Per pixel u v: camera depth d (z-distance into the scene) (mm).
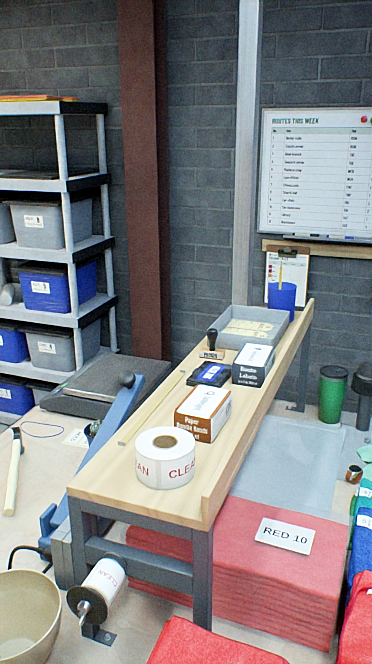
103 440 1240
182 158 2883
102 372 1774
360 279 2765
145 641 970
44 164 3198
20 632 974
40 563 1142
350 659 726
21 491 1365
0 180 2785
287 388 3128
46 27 2905
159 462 828
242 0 1354
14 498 1303
